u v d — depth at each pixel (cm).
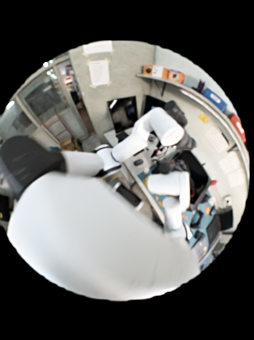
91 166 21.1
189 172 54.3
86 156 20.4
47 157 9.1
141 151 66.7
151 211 119.0
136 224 5.2
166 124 14.1
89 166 20.3
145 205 124.1
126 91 50.1
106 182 145.2
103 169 27.0
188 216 42.4
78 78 25.2
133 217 5.8
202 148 44.9
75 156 16.9
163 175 19.8
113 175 150.2
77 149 161.6
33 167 6.5
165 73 22.5
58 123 120.9
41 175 7.2
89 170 20.7
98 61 18.0
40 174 7.0
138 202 108.2
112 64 23.4
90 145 186.8
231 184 21.4
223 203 30.2
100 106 54.0
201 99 16.0
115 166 28.4
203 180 42.3
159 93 50.4
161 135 15.8
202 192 32.8
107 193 6.8
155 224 96.9
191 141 21.7
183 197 14.7
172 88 35.9
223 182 30.8
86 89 35.7
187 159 52.0
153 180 21.1
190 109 36.5
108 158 27.8
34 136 100.8
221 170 31.6
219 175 34.6
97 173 25.7
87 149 182.0
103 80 34.3
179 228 19.8
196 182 50.2
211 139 32.9
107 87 41.0
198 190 37.6
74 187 5.3
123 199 115.3
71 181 5.7
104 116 65.1
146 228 5.2
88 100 44.3
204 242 25.0
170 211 19.0
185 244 12.5
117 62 22.4
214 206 38.5
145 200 127.6
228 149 20.2
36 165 7.0
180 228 19.5
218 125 21.4
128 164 64.0
